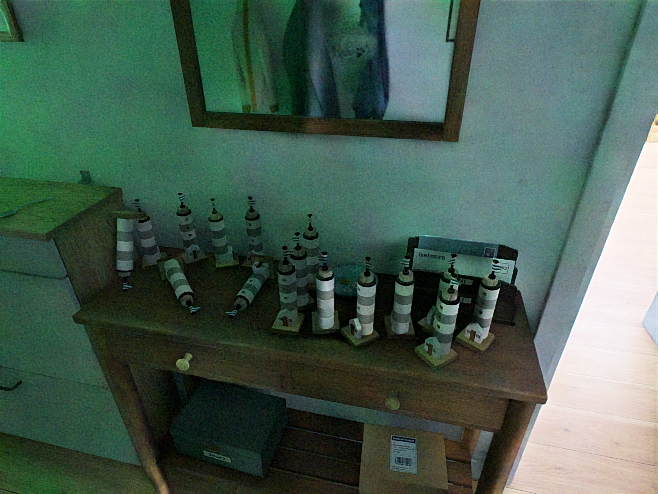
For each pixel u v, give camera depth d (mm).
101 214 1096
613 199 869
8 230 946
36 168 1212
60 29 979
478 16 776
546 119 838
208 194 1119
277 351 859
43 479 1460
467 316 932
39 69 1045
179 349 953
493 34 785
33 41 1010
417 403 862
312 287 1027
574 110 818
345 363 830
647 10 702
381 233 1058
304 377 903
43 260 980
